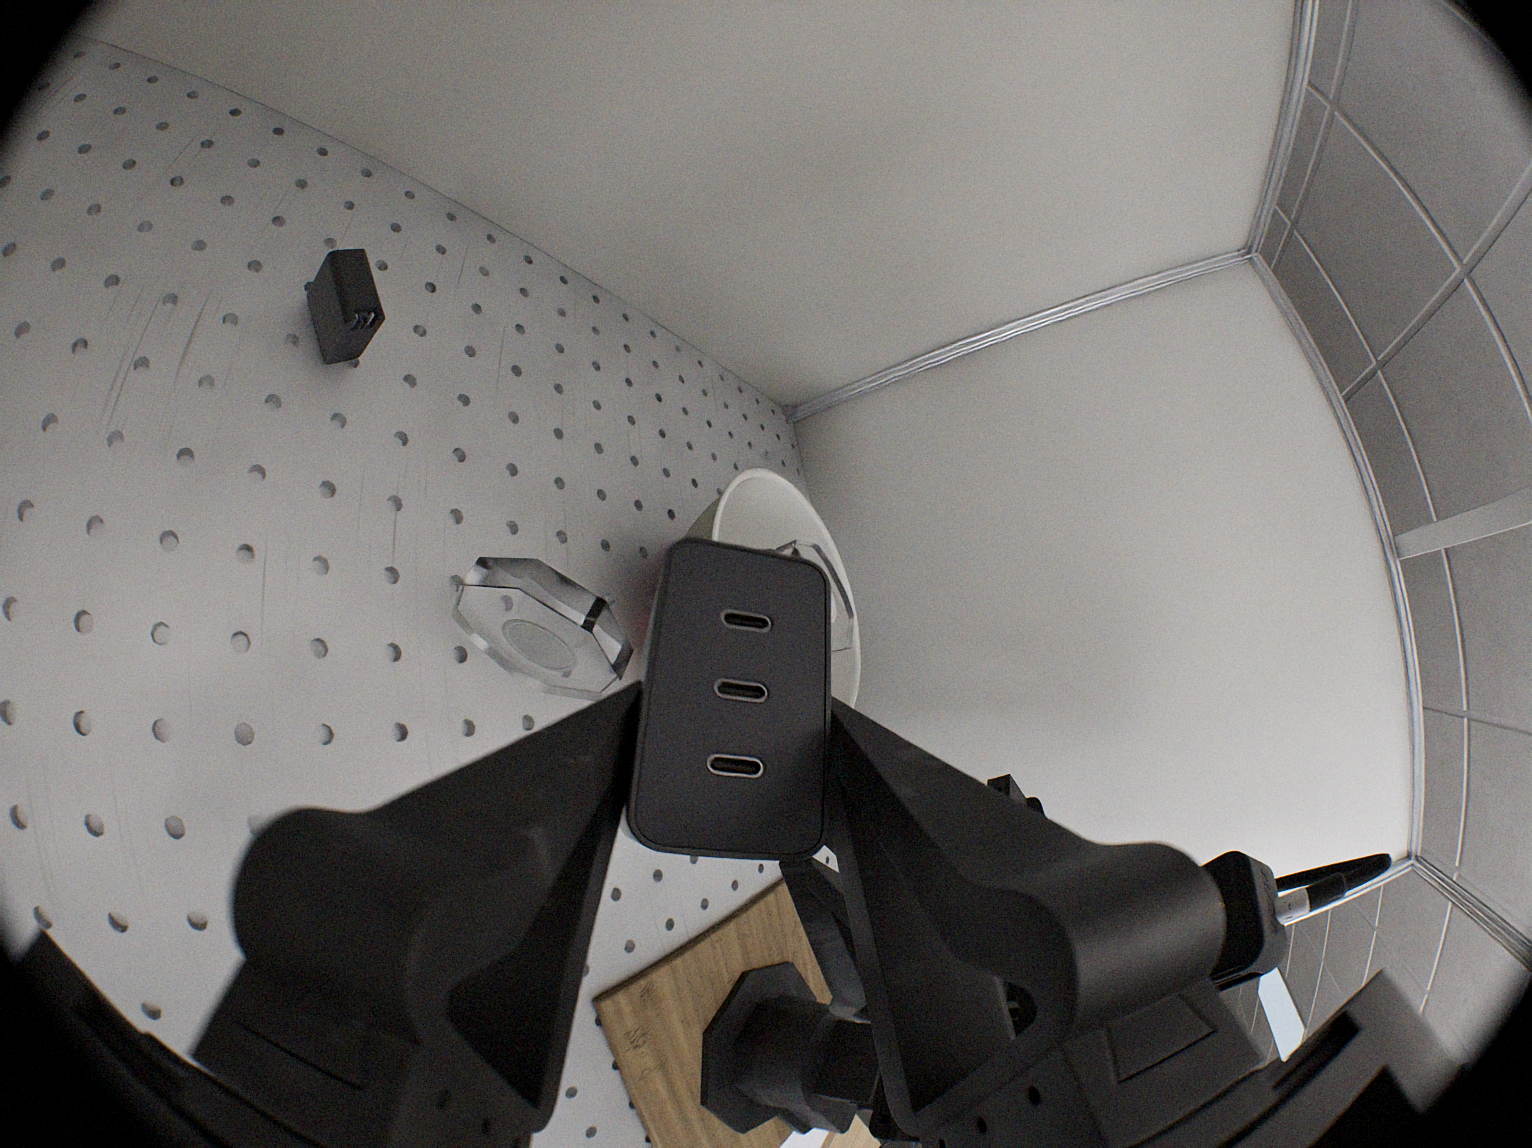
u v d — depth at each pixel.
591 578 0.447
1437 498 0.708
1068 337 0.735
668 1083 0.274
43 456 0.077
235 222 0.189
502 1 0.212
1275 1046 1.228
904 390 0.873
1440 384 0.588
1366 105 0.384
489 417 0.391
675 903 0.393
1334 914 1.164
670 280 0.588
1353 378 1.029
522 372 0.435
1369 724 0.396
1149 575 0.633
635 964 0.329
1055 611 0.699
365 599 0.264
